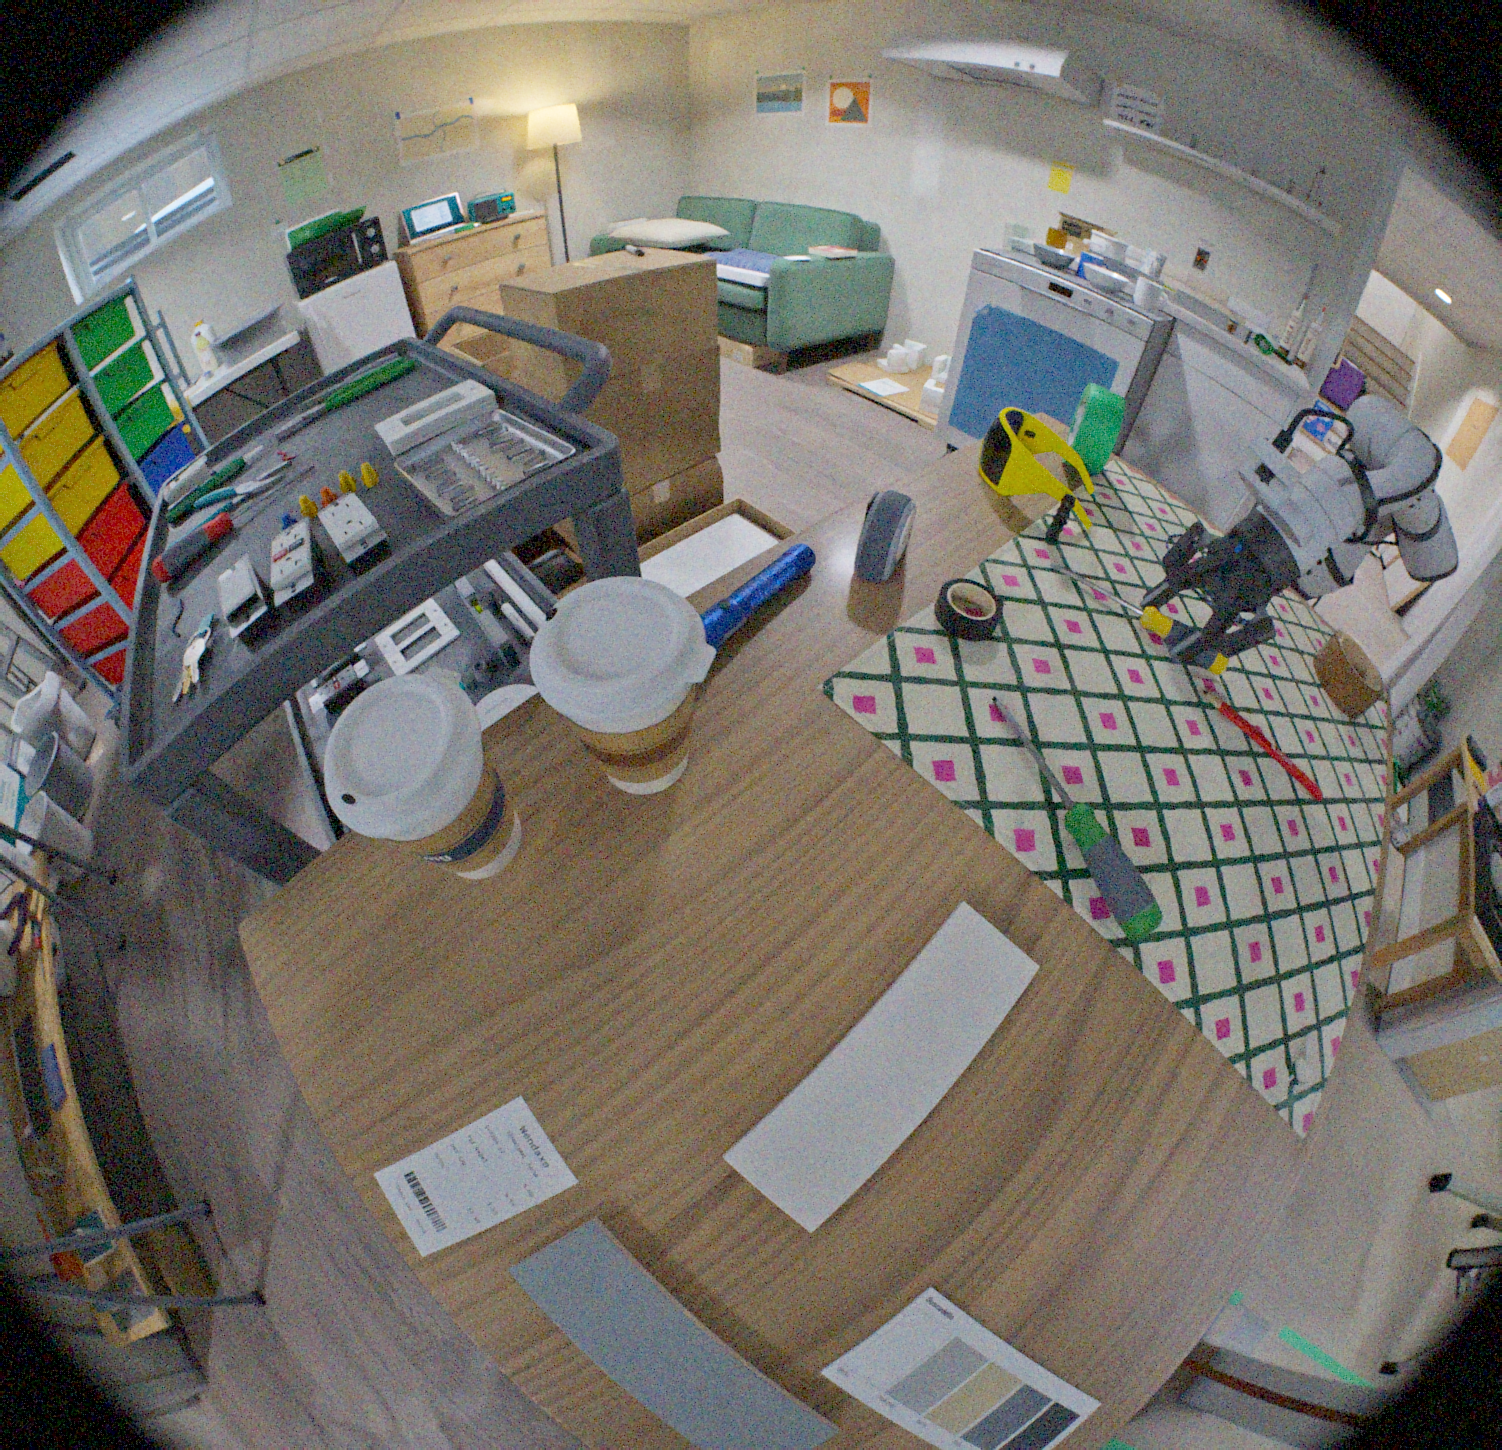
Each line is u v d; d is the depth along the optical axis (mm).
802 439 1975
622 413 1058
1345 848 328
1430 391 1701
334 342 1638
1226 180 795
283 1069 793
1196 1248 180
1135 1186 216
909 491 545
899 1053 267
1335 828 339
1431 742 1085
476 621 771
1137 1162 224
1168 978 287
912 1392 154
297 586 288
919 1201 227
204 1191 570
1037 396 1416
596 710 251
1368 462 243
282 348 1366
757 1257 212
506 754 369
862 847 340
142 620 298
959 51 845
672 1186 233
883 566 442
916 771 369
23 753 896
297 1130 727
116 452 754
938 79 1195
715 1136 250
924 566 479
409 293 1928
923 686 406
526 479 356
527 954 299
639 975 296
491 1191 222
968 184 1581
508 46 1119
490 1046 268
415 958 291
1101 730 390
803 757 373
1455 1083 488
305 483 409
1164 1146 227
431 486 378
